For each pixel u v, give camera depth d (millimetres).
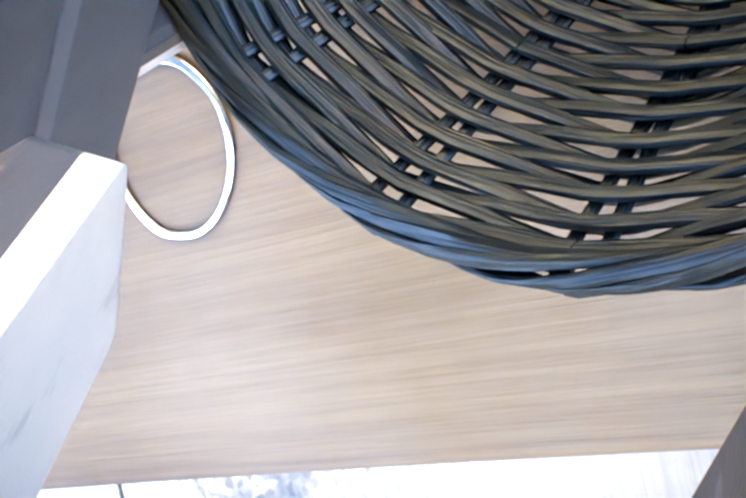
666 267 228
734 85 256
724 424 302
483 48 291
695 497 104
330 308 375
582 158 262
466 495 1491
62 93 253
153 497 1860
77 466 467
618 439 320
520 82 283
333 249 370
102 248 99
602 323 318
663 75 273
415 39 297
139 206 420
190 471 428
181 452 429
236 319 401
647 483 1335
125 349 439
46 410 97
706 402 304
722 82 258
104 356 110
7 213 90
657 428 313
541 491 1422
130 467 447
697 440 307
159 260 420
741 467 94
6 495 94
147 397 435
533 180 263
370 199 270
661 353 309
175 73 400
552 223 254
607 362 319
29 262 87
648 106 263
